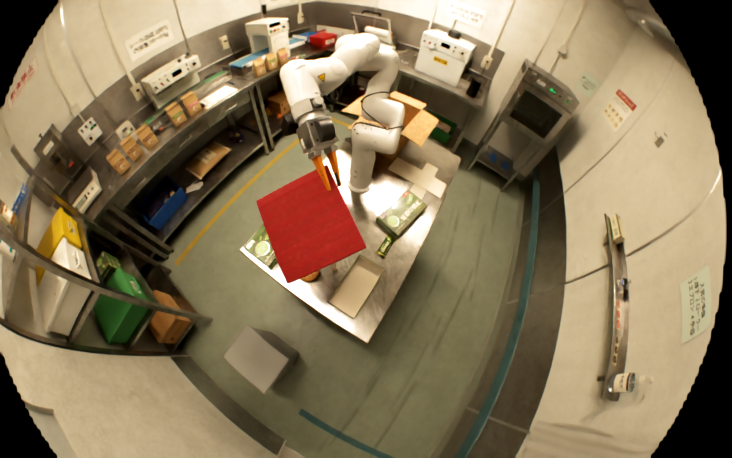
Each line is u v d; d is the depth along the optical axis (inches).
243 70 56.77
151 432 15.78
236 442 28.67
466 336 57.73
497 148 88.76
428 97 90.67
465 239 73.53
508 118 60.24
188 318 47.22
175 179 67.28
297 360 52.15
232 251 64.82
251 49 61.76
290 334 55.31
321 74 15.40
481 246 72.73
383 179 39.36
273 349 38.13
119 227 38.92
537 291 46.99
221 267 61.99
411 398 48.92
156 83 36.34
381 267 30.30
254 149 75.95
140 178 40.13
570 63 40.57
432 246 71.23
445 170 42.13
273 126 82.74
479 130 88.08
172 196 56.55
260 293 59.76
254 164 82.33
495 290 65.13
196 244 64.52
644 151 19.27
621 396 10.12
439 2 52.52
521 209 80.23
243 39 61.23
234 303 57.43
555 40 38.50
